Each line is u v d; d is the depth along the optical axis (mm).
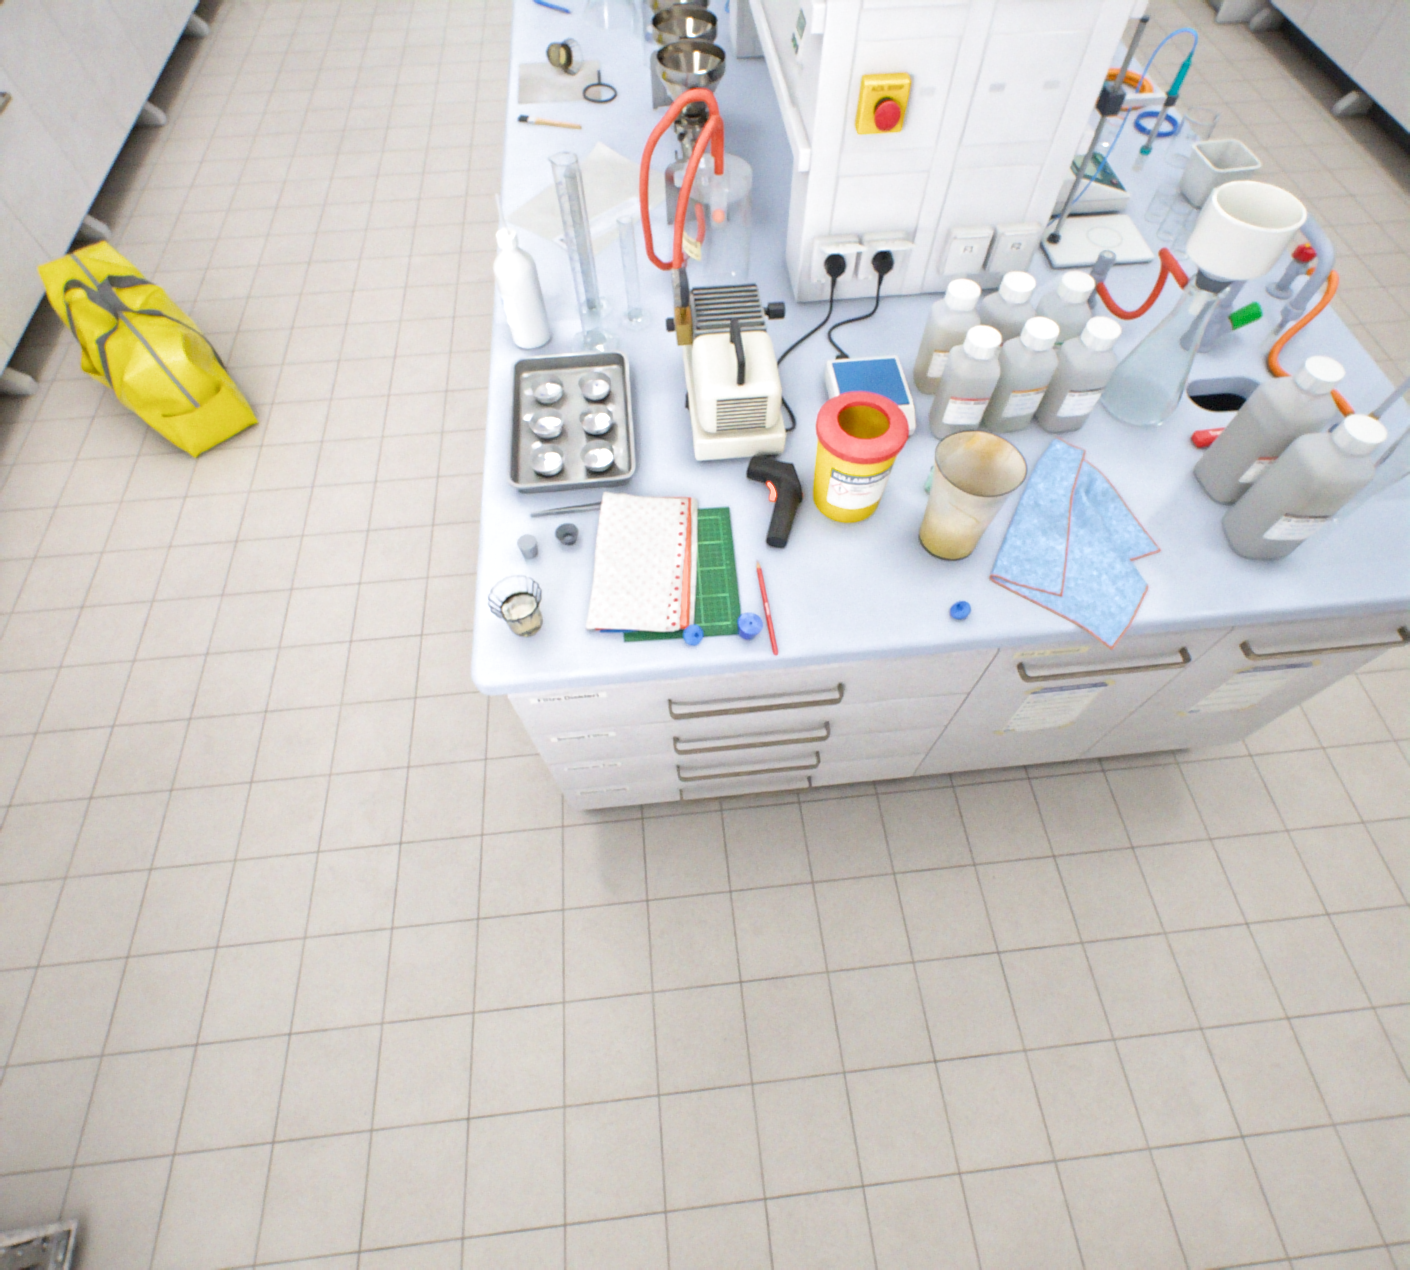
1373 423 976
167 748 1950
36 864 1803
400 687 2036
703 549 1160
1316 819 1855
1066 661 1271
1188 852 1815
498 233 1231
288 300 2844
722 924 1734
